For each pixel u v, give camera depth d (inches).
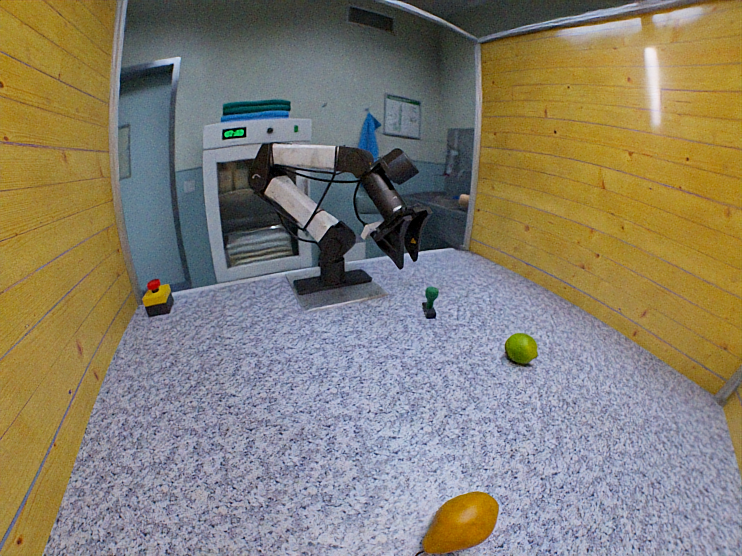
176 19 30.05
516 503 7.24
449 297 25.56
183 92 44.03
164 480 6.93
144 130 46.29
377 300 24.61
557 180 23.52
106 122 11.40
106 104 10.53
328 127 70.55
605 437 8.89
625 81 10.80
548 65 17.88
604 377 13.48
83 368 8.87
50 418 4.72
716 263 7.69
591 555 3.56
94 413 8.28
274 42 48.88
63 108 5.81
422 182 95.73
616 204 17.19
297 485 8.77
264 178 22.05
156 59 33.96
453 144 82.62
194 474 7.90
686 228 10.11
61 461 4.27
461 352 17.92
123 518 4.25
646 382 11.55
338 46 57.83
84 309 10.38
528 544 5.15
